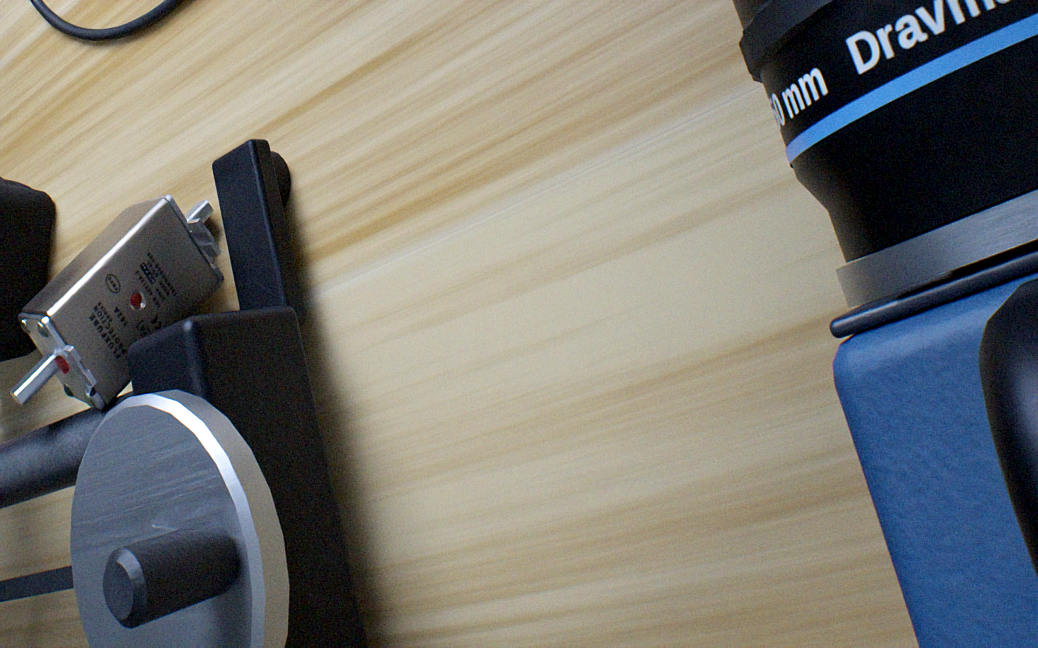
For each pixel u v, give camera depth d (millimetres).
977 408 119
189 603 207
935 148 135
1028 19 127
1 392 415
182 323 258
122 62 379
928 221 136
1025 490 85
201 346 255
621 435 233
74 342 285
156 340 264
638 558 227
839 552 197
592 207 245
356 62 302
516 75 264
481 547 256
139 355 267
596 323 241
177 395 245
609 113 244
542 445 247
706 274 223
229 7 342
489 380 260
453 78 277
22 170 419
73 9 405
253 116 329
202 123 346
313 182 309
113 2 387
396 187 287
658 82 236
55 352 296
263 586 214
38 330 289
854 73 143
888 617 189
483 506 257
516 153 261
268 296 295
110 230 325
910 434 124
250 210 303
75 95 398
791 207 212
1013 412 88
